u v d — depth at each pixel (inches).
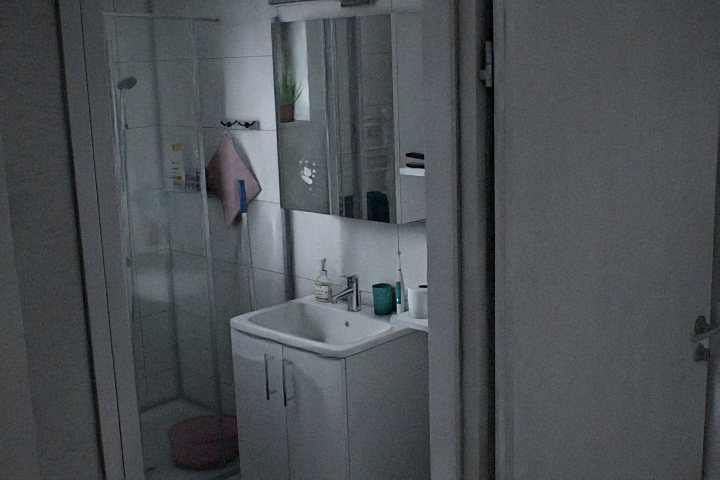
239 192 134.52
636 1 77.52
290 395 121.76
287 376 121.51
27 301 45.18
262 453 128.70
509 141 69.69
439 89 72.12
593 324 79.60
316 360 116.63
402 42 114.31
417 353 124.34
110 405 48.90
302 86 125.79
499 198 70.64
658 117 82.12
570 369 78.21
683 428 93.05
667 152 83.90
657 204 83.93
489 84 69.11
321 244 138.40
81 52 45.27
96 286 47.45
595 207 77.45
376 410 119.35
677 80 83.45
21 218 44.45
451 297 74.96
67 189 46.10
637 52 78.59
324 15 129.57
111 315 48.32
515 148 69.49
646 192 82.42
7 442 38.49
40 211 45.15
